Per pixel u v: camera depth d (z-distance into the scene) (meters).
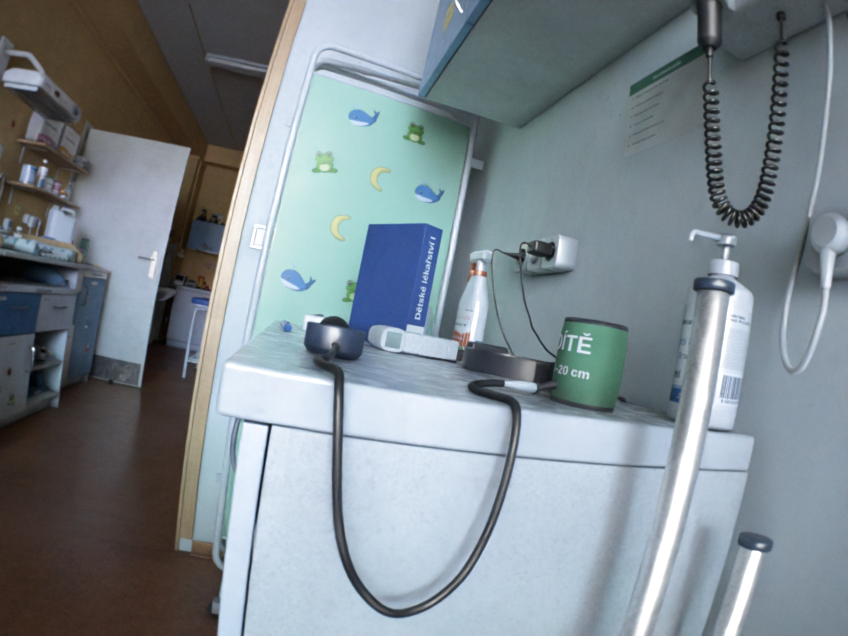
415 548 0.355
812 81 0.466
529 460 0.380
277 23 3.470
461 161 1.532
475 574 0.368
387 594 0.349
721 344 0.331
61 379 2.649
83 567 1.236
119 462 2.137
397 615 0.314
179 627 1.125
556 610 0.388
